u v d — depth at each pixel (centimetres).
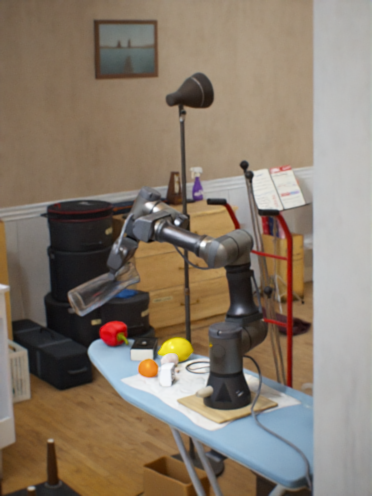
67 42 575.4
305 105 695.1
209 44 636.7
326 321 167.4
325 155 161.5
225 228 609.0
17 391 509.1
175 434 273.9
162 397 257.8
